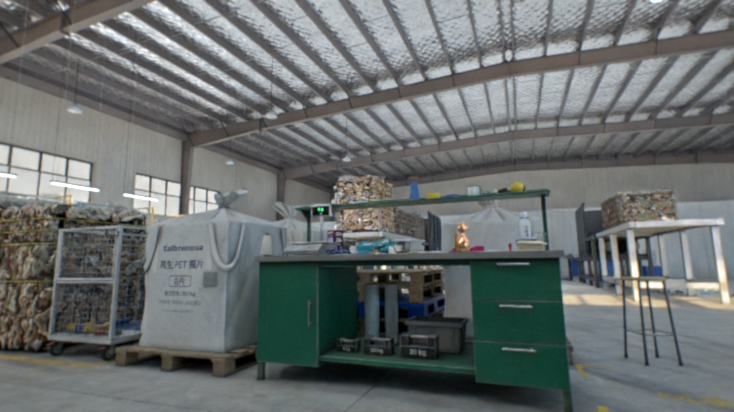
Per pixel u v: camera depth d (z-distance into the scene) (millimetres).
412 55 15520
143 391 2538
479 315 2256
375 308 2962
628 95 20094
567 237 18645
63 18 11907
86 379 2835
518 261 2218
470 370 2254
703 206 16941
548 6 13308
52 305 3644
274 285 2774
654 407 2165
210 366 3123
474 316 2265
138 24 13151
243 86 17783
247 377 2804
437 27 14009
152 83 17067
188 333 3073
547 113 22807
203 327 3052
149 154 20441
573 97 20517
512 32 14366
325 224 23389
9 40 12937
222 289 3077
